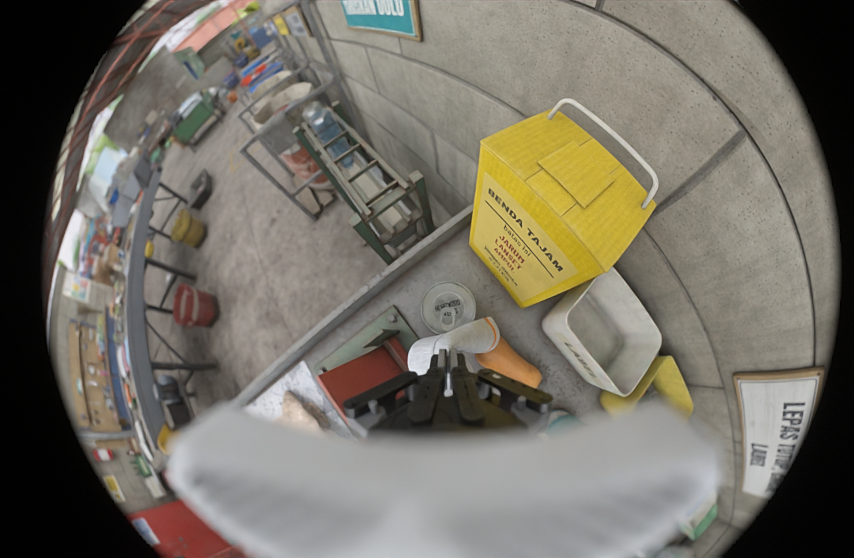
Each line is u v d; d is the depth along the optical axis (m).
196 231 1.380
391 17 0.276
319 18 0.441
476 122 0.409
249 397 0.365
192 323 0.993
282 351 1.199
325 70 0.797
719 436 0.144
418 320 0.421
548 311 0.409
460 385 0.127
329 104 1.247
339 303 1.262
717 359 0.168
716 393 0.170
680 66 0.066
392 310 0.423
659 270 0.248
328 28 0.476
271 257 1.384
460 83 0.349
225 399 1.102
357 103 0.905
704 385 0.203
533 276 0.285
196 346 1.231
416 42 0.322
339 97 1.073
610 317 0.376
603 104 0.178
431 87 0.423
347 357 0.403
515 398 0.121
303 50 0.776
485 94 0.330
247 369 1.170
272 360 1.185
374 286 0.394
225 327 1.264
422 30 0.281
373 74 0.567
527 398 0.113
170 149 2.888
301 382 0.396
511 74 0.251
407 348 0.403
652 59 0.086
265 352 1.201
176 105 2.541
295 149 0.982
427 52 0.331
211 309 1.204
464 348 0.221
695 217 0.152
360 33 0.405
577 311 0.400
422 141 0.680
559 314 0.322
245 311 1.288
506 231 0.275
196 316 1.044
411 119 0.622
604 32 0.103
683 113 0.098
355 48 0.494
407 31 0.293
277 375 0.392
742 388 0.100
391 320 0.410
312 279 1.314
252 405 0.380
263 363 1.180
